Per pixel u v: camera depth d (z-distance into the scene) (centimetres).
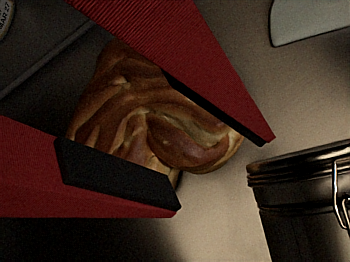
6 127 5.7
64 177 5.8
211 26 30.7
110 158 7.1
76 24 34.2
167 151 25.7
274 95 28.5
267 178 18.8
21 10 36.3
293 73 28.3
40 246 32.6
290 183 17.5
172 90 26.5
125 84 27.6
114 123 26.5
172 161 25.9
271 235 19.7
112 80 27.5
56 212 6.0
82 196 6.0
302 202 17.4
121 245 30.5
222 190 28.7
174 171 28.0
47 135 6.4
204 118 25.5
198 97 5.5
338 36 27.7
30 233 33.1
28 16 35.9
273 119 28.3
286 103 28.1
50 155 6.1
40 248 32.6
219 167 27.6
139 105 26.8
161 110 26.6
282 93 28.3
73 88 33.8
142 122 26.5
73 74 34.0
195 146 25.3
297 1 28.1
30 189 5.3
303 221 17.4
